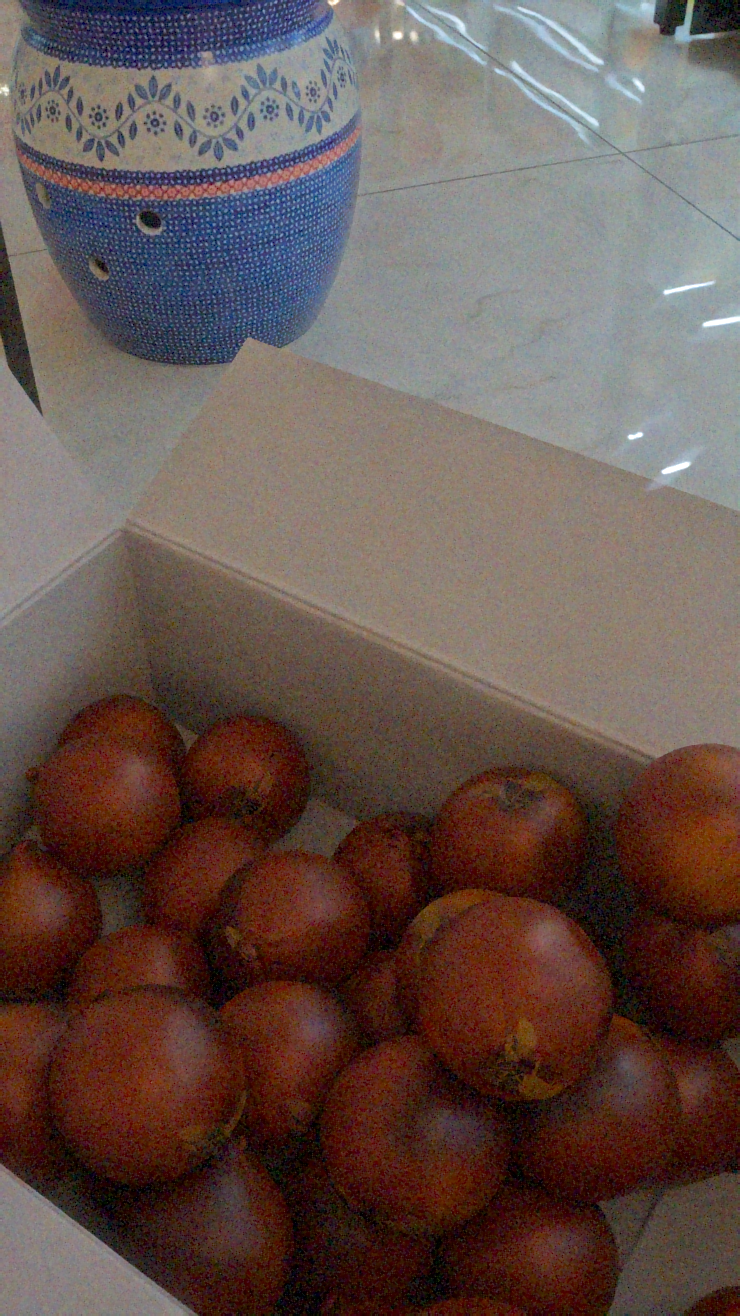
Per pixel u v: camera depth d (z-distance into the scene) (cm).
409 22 180.9
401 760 66.3
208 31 89.0
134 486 97.3
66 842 61.0
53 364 110.8
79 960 59.3
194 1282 44.6
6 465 64.4
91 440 102.0
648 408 105.0
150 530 67.4
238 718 68.6
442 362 110.6
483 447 64.1
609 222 131.3
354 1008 56.5
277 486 66.4
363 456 65.7
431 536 62.7
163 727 69.3
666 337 113.7
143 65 90.2
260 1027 50.9
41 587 64.8
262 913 55.6
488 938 44.9
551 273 122.8
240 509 66.4
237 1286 44.9
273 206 97.8
